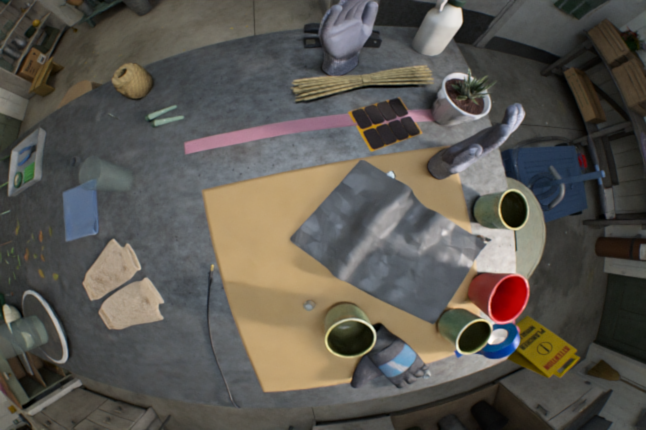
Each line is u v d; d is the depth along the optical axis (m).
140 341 0.450
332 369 0.447
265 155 0.463
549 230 1.347
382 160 0.461
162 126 0.467
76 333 0.449
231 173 0.462
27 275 0.455
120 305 0.448
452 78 0.378
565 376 0.879
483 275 0.428
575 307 1.320
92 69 1.414
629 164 0.954
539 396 0.848
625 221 0.877
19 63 0.919
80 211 0.456
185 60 0.473
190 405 1.311
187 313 0.453
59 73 1.424
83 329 0.450
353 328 0.439
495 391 1.198
